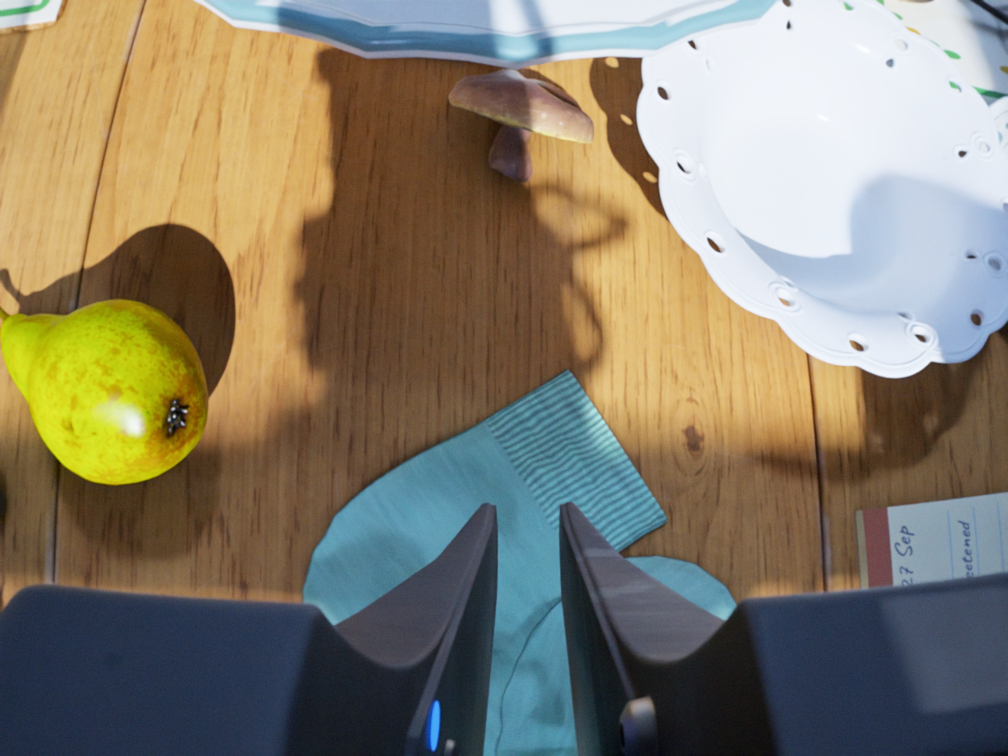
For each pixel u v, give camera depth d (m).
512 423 0.259
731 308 0.282
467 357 0.265
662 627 0.078
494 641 0.238
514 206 0.281
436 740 0.066
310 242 0.268
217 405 0.251
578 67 0.300
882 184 0.294
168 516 0.240
